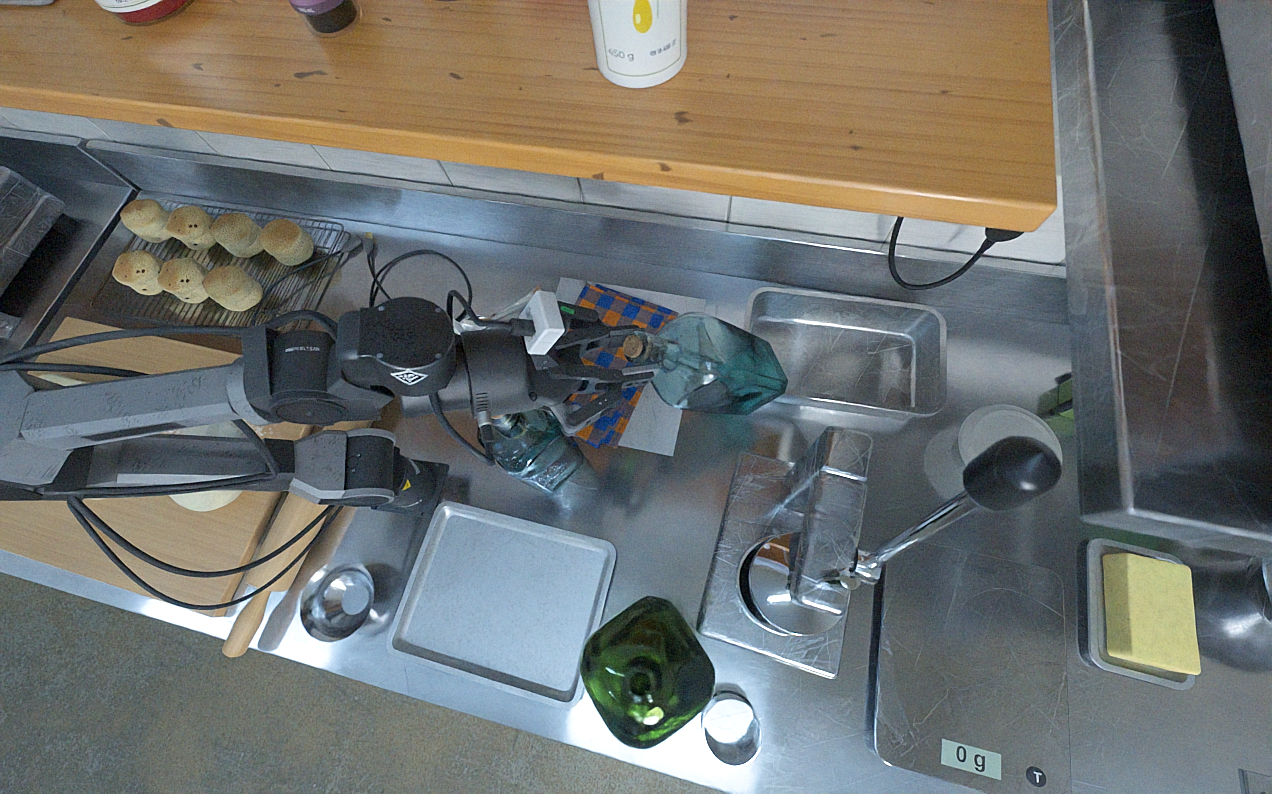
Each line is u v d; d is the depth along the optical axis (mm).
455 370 405
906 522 657
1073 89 315
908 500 666
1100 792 546
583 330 466
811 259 727
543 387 438
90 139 906
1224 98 286
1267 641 580
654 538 676
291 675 1501
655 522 683
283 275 880
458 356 410
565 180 726
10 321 890
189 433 767
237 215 853
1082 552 627
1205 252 255
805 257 726
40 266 934
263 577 648
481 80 341
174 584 690
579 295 807
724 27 340
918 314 698
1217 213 262
